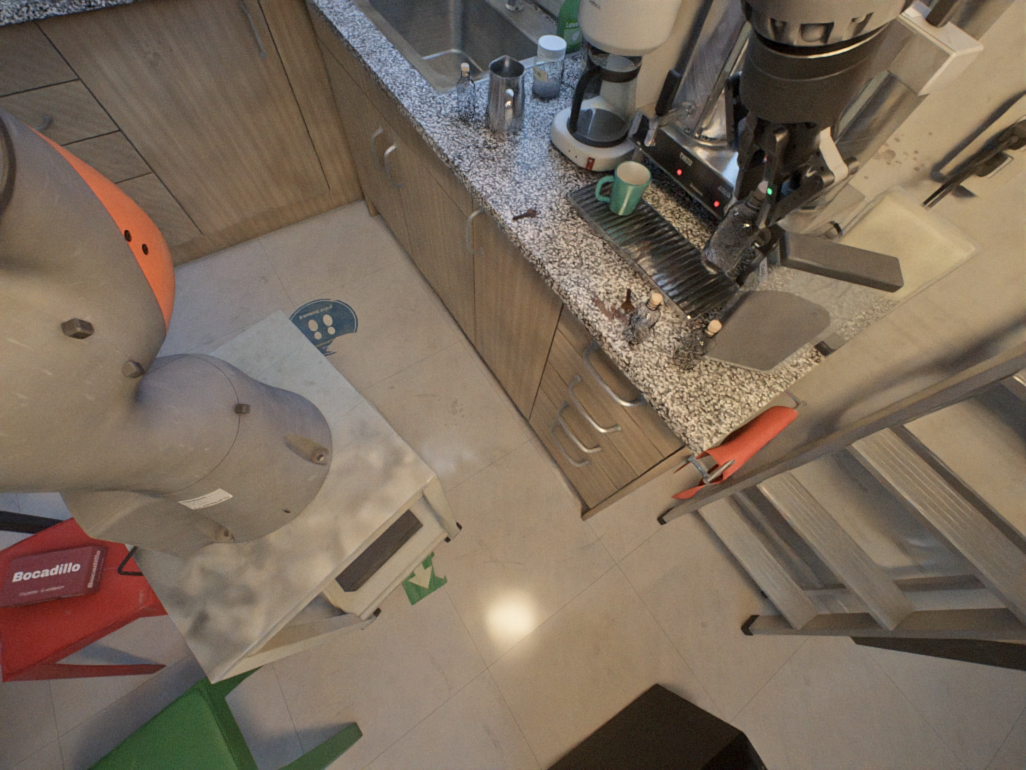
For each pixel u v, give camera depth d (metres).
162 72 1.227
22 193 0.207
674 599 1.322
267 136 1.512
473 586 1.300
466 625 1.251
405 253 1.887
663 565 1.366
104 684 1.131
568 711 1.175
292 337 0.721
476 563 1.330
